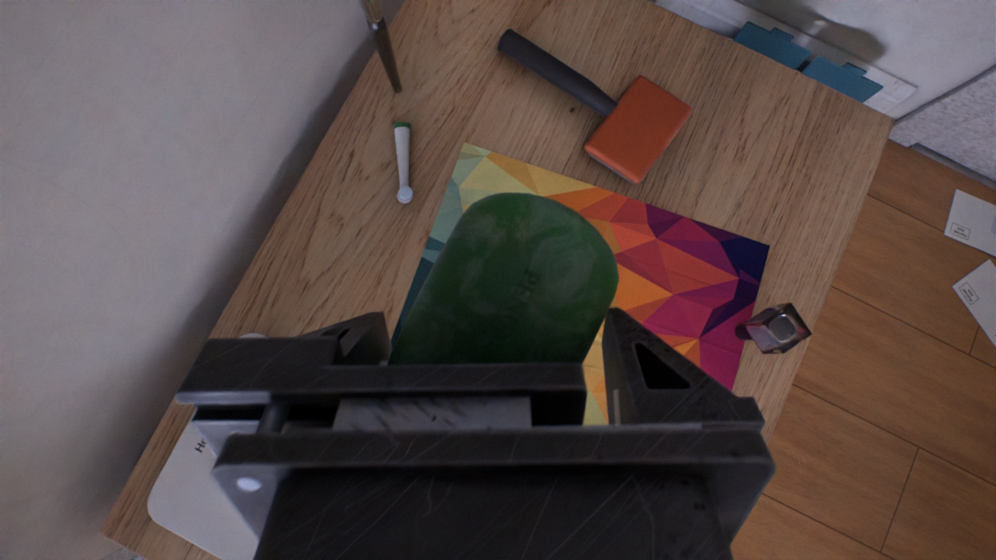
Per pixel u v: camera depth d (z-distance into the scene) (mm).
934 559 987
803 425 1018
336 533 88
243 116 386
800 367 1035
